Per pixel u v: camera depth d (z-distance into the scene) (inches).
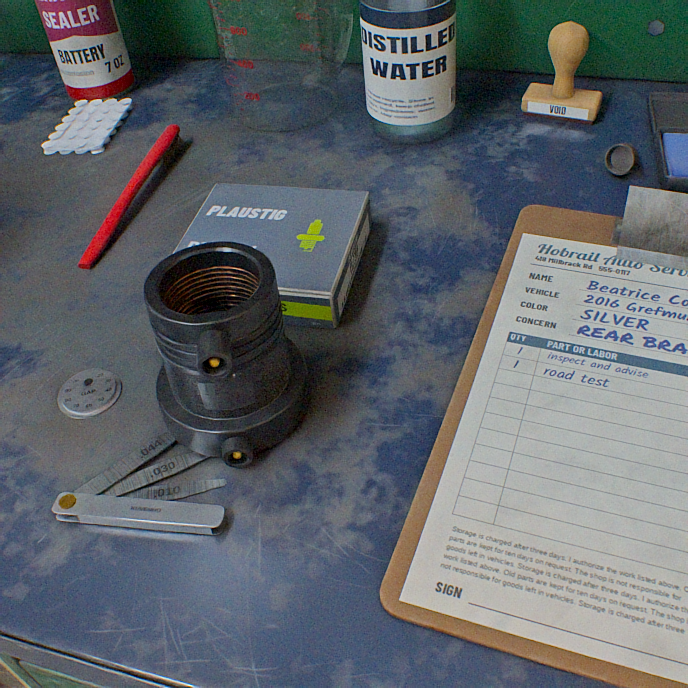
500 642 12.34
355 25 27.23
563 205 20.94
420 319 18.17
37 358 18.37
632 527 13.56
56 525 14.87
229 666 12.57
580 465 14.62
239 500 14.94
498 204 21.22
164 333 13.98
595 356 16.61
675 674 11.64
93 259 20.77
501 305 18.04
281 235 19.04
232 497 15.01
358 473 15.16
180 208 22.46
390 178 22.62
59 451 16.22
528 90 24.46
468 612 12.72
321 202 19.93
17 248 21.77
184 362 14.26
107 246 21.42
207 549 14.22
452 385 16.60
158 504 14.69
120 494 15.12
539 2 24.81
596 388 15.96
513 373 16.47
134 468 15.50
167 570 13.97
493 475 14.65
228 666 12.58
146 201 22.90
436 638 12.61
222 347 13.32
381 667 12.35
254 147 24.61
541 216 20.45
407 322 18.14
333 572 13.66
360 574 13.58
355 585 13.44
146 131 26.07
